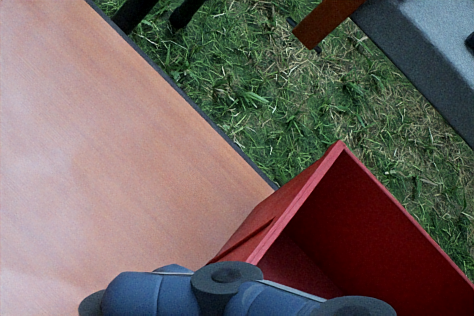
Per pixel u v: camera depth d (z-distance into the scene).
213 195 0.495
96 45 0.499
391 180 1.627
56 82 0.478
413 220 0.442
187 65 1.505
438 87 0.664
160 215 0.474
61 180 0.456
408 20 0.644
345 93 1.681
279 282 0.487
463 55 0.652
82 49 0.494
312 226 0.486
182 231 0.477
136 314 0.202
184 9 1.513
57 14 0.495
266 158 1.528
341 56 1.701
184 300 0.198
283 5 1.699
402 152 1.691
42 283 0.430
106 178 0.468
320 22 0.677
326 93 1.631
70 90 0.480
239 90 1.561
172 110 0.505
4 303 0.417
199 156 0.501
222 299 0.193
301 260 0.500
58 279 0.434
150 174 0.482
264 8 1.668
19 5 0.486
